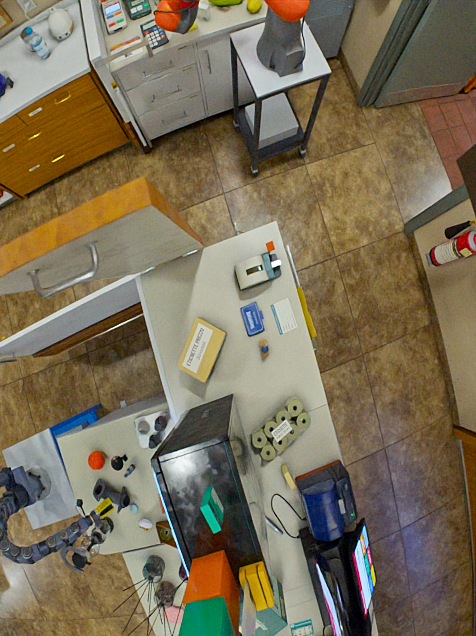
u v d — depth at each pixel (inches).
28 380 94.25
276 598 43.63
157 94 75.32
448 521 85.01
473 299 67.43
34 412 93.60
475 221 56.81
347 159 92.93
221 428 33.11
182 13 47.13
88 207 14.44
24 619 89.87
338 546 41.56
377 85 82.94
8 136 68.01
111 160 96.61
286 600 48.77
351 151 93.00
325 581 32.70
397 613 83.90
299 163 93.57
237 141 94.86
